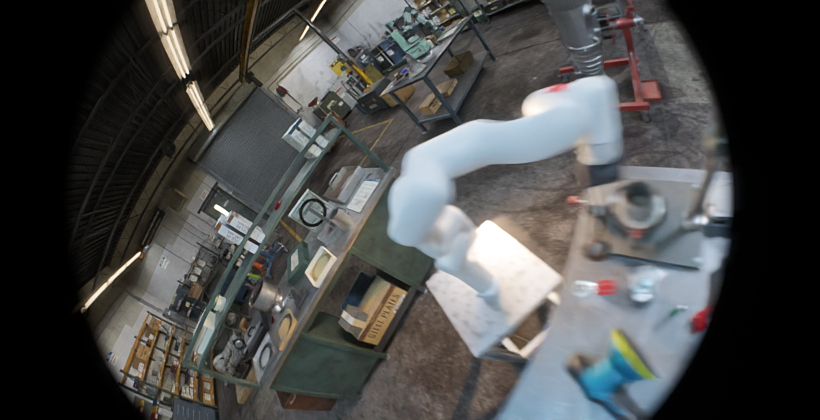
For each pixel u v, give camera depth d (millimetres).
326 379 1422
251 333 1502
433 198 392
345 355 1508
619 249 464
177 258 5520
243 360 2729
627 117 1406
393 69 7907
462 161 404
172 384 2694
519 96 2526
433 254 658
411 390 1439
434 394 1323
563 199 1537
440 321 1667
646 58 1426
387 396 1512
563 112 279
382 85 5199
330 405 1703
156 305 4712
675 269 335
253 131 6721
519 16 3922
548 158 1817
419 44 2658
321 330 1544
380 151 4251
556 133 294
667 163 1027
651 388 241
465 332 816
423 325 1739
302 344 1314
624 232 473
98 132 1825
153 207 5013
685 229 342
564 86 329
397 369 1624
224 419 2643
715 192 279
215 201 6350
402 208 428
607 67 1770
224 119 5828
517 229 1685
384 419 1388
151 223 4936
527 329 1228
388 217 1640
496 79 3079
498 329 742
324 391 1414
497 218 1868
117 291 3661
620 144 1372
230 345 3057
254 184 6922
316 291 1334
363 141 5236
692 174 375
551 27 2889
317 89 7888
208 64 4300
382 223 1615
